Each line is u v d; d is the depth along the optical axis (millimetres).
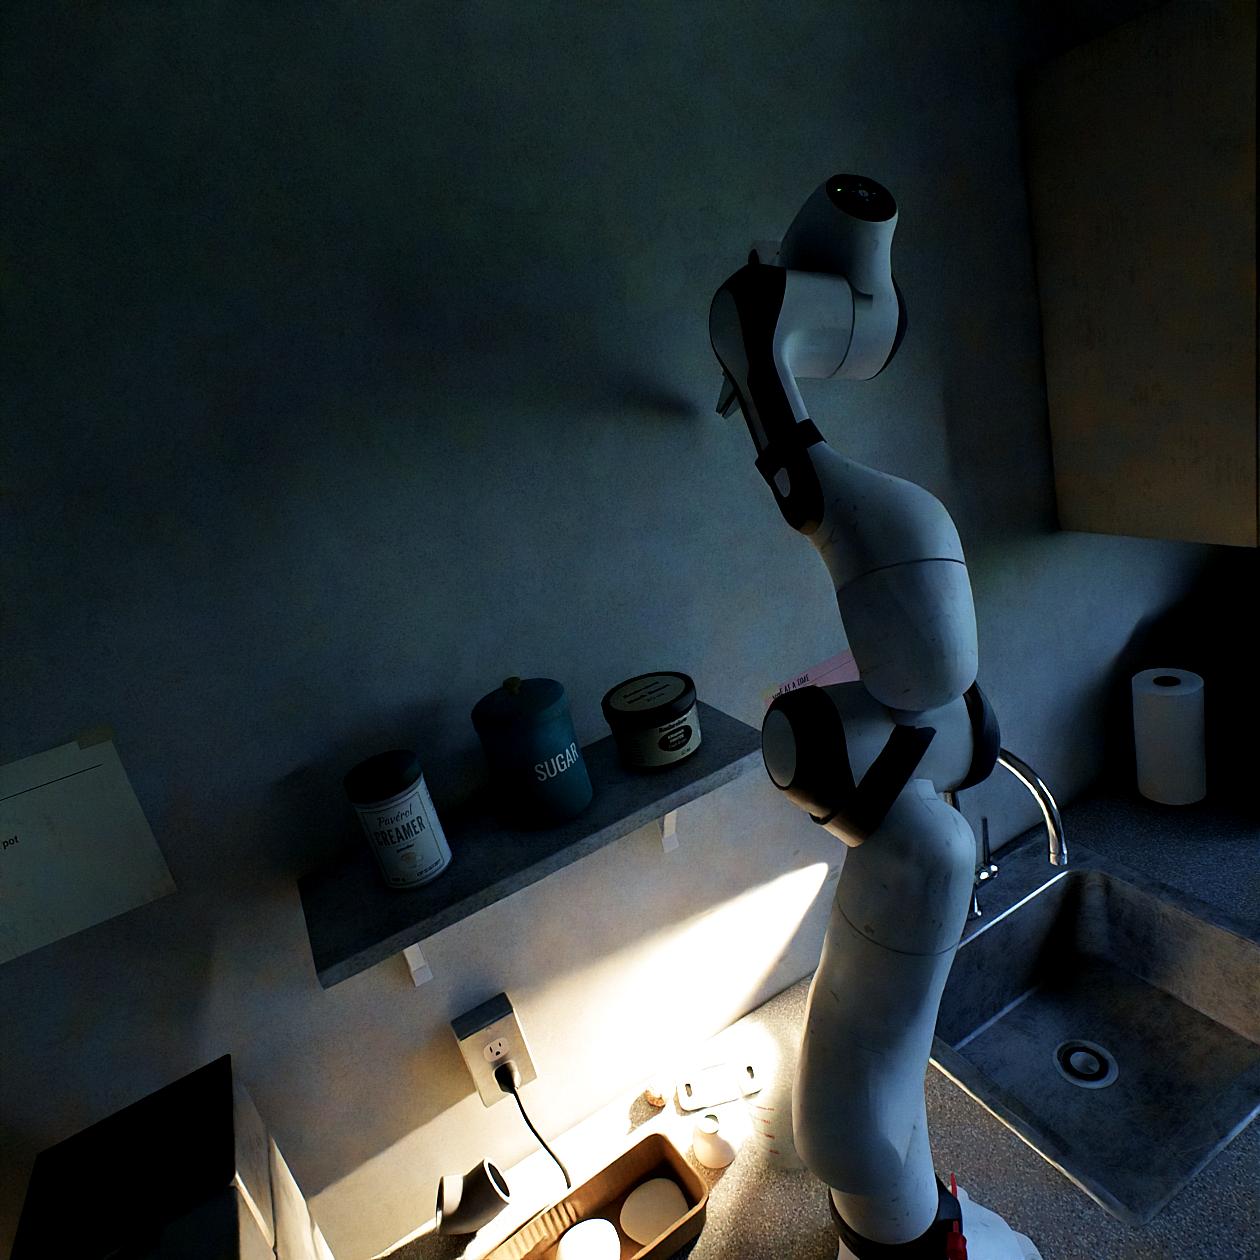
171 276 802
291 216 838
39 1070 880
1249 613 1518
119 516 820
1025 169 1261
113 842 870
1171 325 1153
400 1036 1060
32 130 736
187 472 839
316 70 824
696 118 1011
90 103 751
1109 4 1276
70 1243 715
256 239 828
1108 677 1586
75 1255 702
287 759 935
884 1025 710
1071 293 1262
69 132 748
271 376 857
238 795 919
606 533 1060
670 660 1137
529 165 933
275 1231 799
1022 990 1410
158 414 819
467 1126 1129
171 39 768
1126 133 1117
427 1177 1116
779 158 1071
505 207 930
